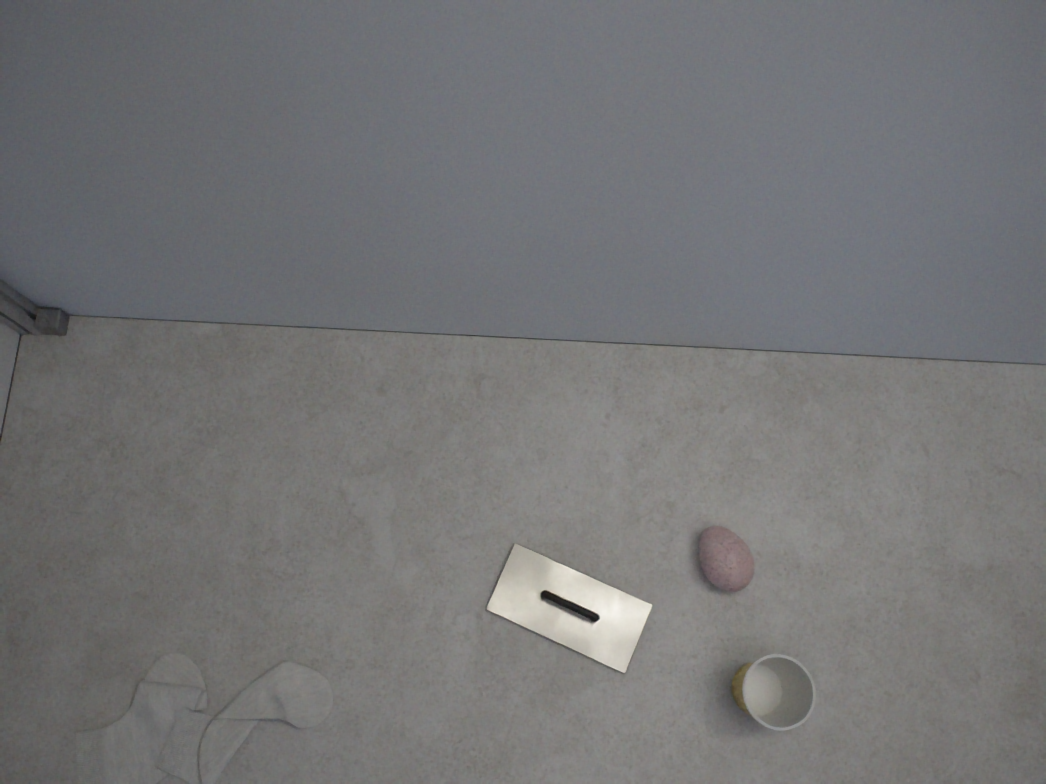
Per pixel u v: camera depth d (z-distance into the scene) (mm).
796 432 1159
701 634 1100
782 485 1143
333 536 1133
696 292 1019
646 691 1085
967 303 1006
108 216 919
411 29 619
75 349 1196
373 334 1197
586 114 702
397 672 1093
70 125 759
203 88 698
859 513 1133
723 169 767
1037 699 1078
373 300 1097
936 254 896
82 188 865
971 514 1132
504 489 1145
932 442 1154
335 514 1140
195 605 1114
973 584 1111
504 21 606
